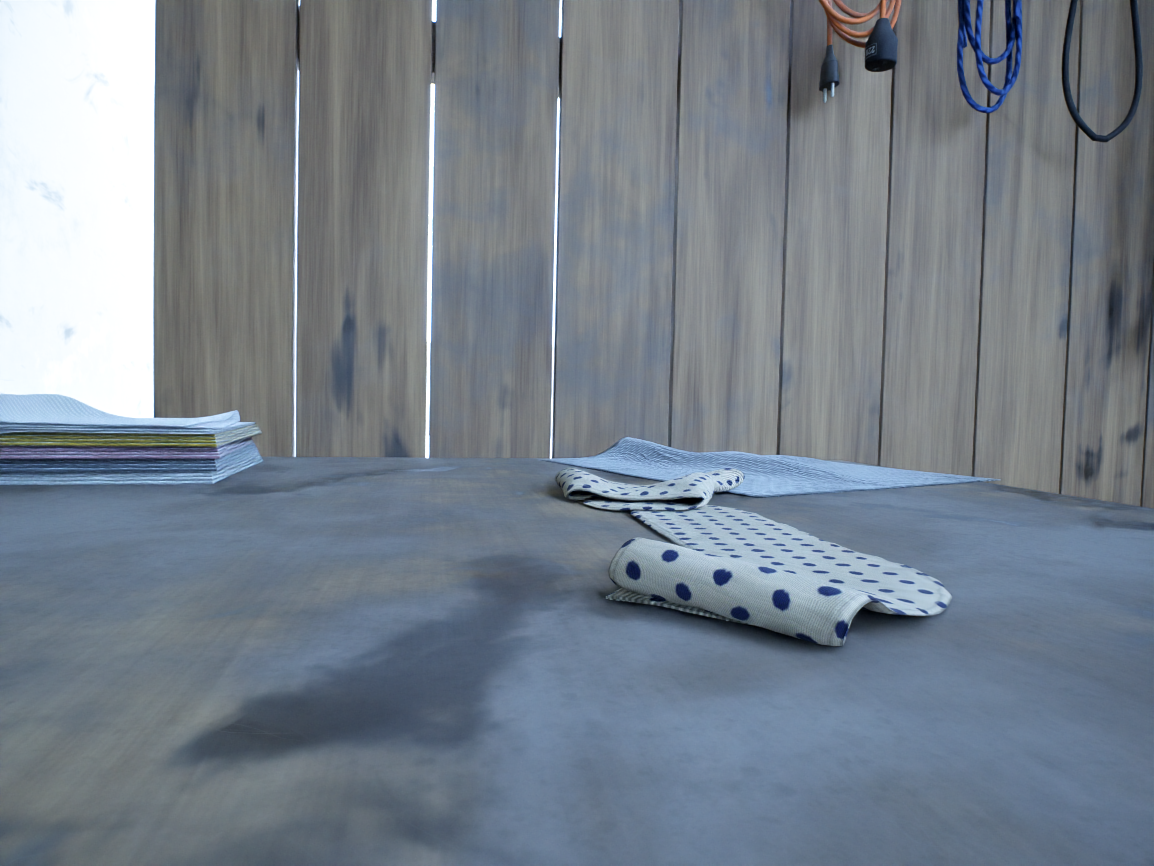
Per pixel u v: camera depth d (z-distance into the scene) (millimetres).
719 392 1059
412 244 961
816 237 1079
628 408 1033
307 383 943
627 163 1015
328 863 90
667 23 1016
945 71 1109
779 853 94
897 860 93
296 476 515
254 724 128
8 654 157
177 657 159
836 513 396
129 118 1434
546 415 1009
